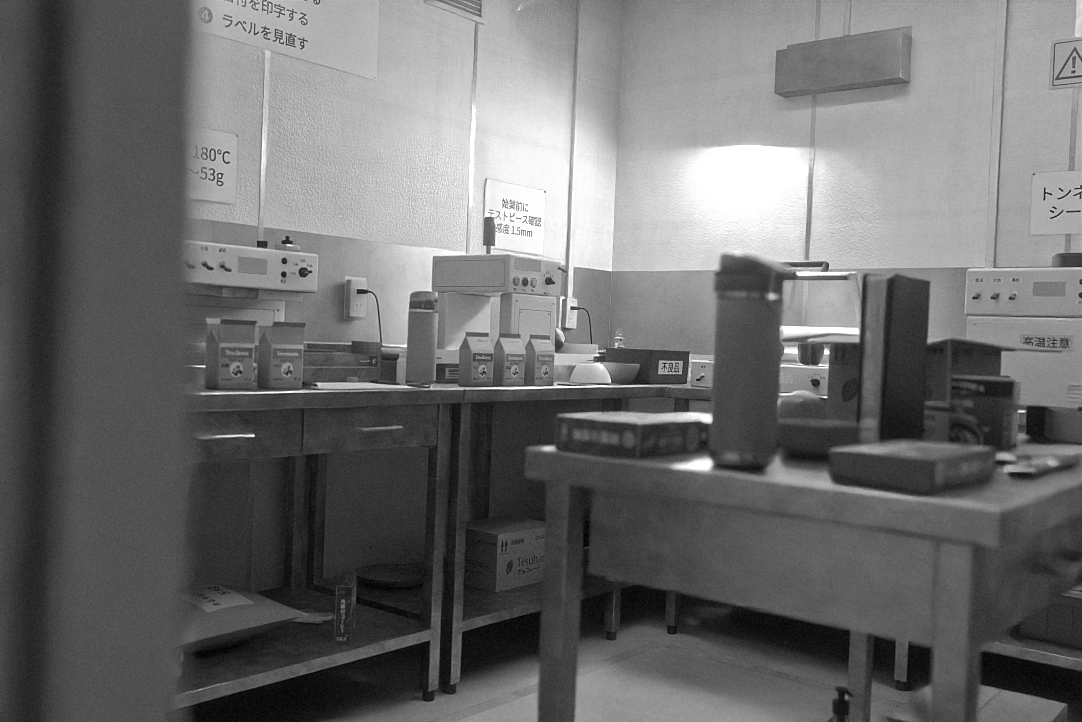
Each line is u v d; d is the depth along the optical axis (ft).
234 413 7.710
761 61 13.518
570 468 4.416
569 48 14.024
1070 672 11.082
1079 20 11.158
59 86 0.872
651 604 13.243
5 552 0.821
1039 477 4.227
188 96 0.933
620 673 10.439
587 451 4.443
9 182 0.811
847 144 12.774
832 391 6.422
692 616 12.739
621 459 4.267
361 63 11.294
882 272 12.478
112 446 0.892
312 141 10.854
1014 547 3.804
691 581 4.251
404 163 11.845
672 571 4.309
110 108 0.878
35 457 0.891
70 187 0.859
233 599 8.609
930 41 12.154
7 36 0.806
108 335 0.885
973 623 3.465
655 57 14.544
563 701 4.546
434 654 9.412
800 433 4.582
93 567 0.884
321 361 9.461
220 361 7.763
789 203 13.247
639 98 14.704
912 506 3.506
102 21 0.869
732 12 13.792
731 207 13.767
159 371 0.922
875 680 10.546
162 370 0.925
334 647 8.717
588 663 10.720
